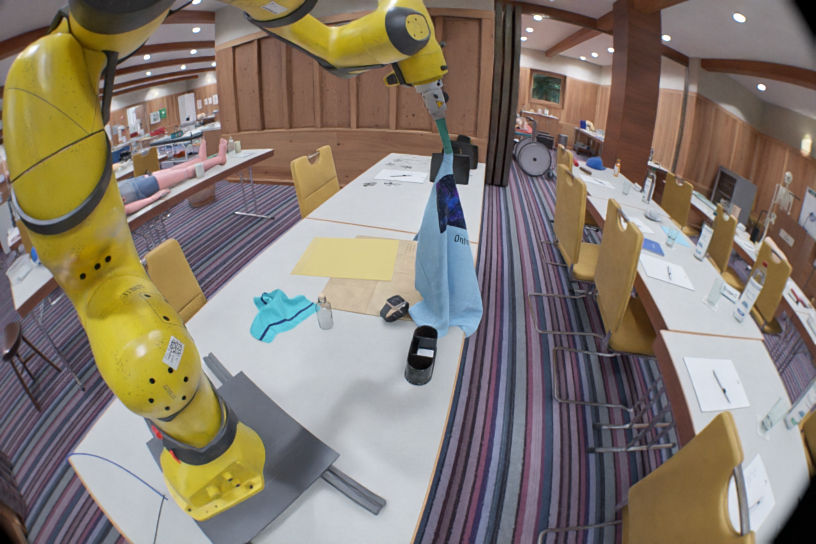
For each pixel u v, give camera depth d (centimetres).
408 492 41.3
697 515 16.4
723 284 78.9
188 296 77.6
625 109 226.7
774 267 76.6
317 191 157.6
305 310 81.5
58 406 85.7
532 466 100.6
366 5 252.7
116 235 20.7
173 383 18.5
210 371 60.9
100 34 9.7
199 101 1038.2
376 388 61.2
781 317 127.2
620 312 93.2
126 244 23.4
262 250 252.8
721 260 133.8
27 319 132.7
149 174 176.8
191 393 21.0
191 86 1008.9
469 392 139.1
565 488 87.7
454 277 72.6
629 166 254.3
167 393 17.9
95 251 17.3
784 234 119.9
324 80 316.9
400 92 303.1
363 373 64.6
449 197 65.0
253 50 309.3
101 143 15.6
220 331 72.5
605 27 256.9
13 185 8.6
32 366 97.3
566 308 190.0
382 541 33.1
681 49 214.8
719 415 23.9
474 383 143.7
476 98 283.3
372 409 56.6
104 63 13.3
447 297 70.9
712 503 14.6
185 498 28.0
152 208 154.3
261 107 354.7
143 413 16.8
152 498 30.5
